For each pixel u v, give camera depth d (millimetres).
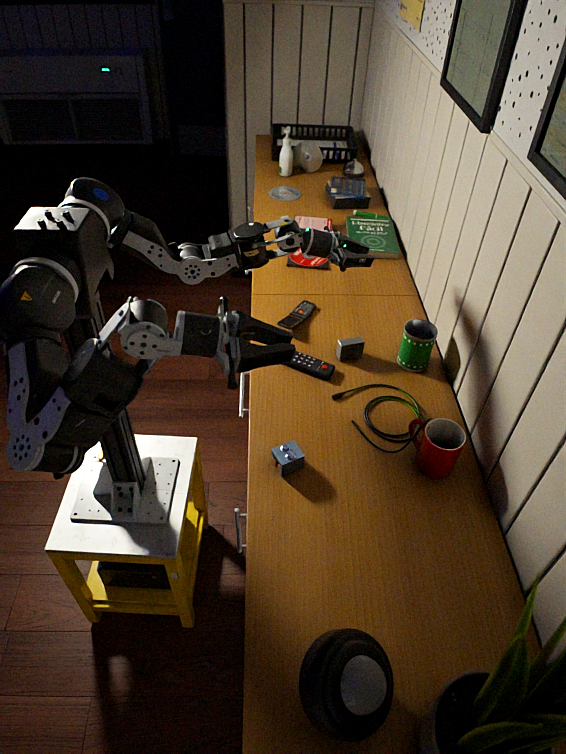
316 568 893
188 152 4047
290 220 1103
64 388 659
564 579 759
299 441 1090
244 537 1801
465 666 786
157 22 3622
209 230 3279
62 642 1531
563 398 769
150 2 3524
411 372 1249
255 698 747
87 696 1431
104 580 1483
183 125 3905
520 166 892
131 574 1450
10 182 3705
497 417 990
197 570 1710
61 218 840
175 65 3619
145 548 1256
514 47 907
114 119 3951
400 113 1672
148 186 3701
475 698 646
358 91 2261
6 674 1459
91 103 3872
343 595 861
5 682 1444
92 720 1389
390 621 832
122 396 676
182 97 3767
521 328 897
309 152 1984
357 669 677
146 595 1496
